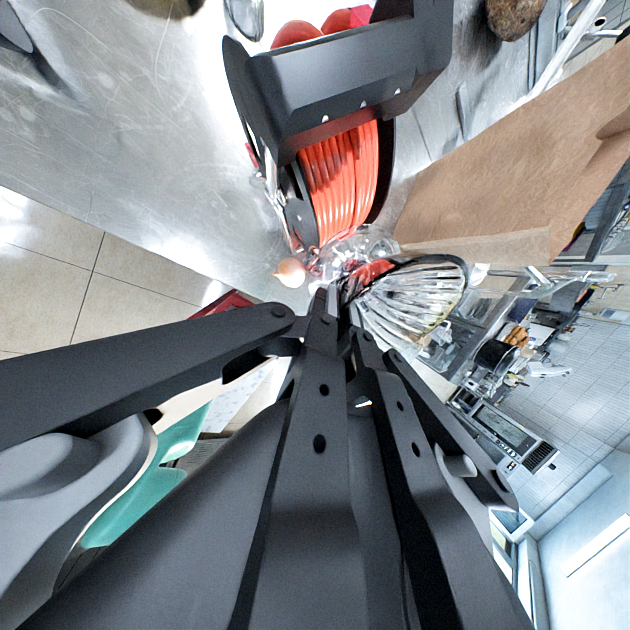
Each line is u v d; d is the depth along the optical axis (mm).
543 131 229
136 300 857
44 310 732
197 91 233
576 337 3994
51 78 186
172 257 294
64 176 214
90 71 194
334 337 51
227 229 313
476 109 447
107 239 729
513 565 2839
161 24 201
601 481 3071
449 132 439
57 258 690
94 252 728
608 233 1928
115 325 860
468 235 294
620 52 183
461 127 449
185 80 225
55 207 221
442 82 378
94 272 752
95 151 217
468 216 301
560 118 216
